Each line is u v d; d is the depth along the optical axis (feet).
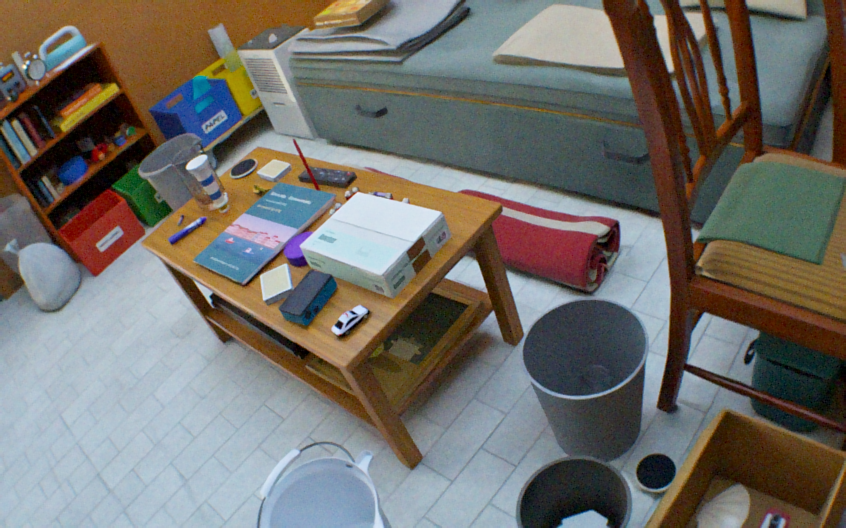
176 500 4.898
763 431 3.066
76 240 7.816
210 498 4.822
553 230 5.299
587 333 4.135
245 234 4.813
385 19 7.295
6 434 6.270
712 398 4.115
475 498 4.173
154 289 7.430
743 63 3.361
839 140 3.456
